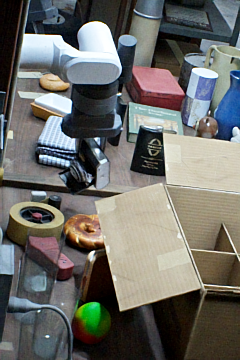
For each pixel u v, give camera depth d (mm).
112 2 4596
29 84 2782
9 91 1273
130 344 1741
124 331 1774
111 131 1966
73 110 1928
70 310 1797
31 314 1758
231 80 2628
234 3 7206
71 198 2202
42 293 1827
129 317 1819
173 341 1713
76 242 1993
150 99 2766
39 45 1771
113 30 4448
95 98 1868
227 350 1648
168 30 4276
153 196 1862
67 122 1955
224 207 1952
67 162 2320
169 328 1747
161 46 4623
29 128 2503
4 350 1646
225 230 1939
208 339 1629
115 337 1751
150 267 1657
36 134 2478
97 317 1666
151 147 2370
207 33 4308
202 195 1929
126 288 1619
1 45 1199
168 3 4622
